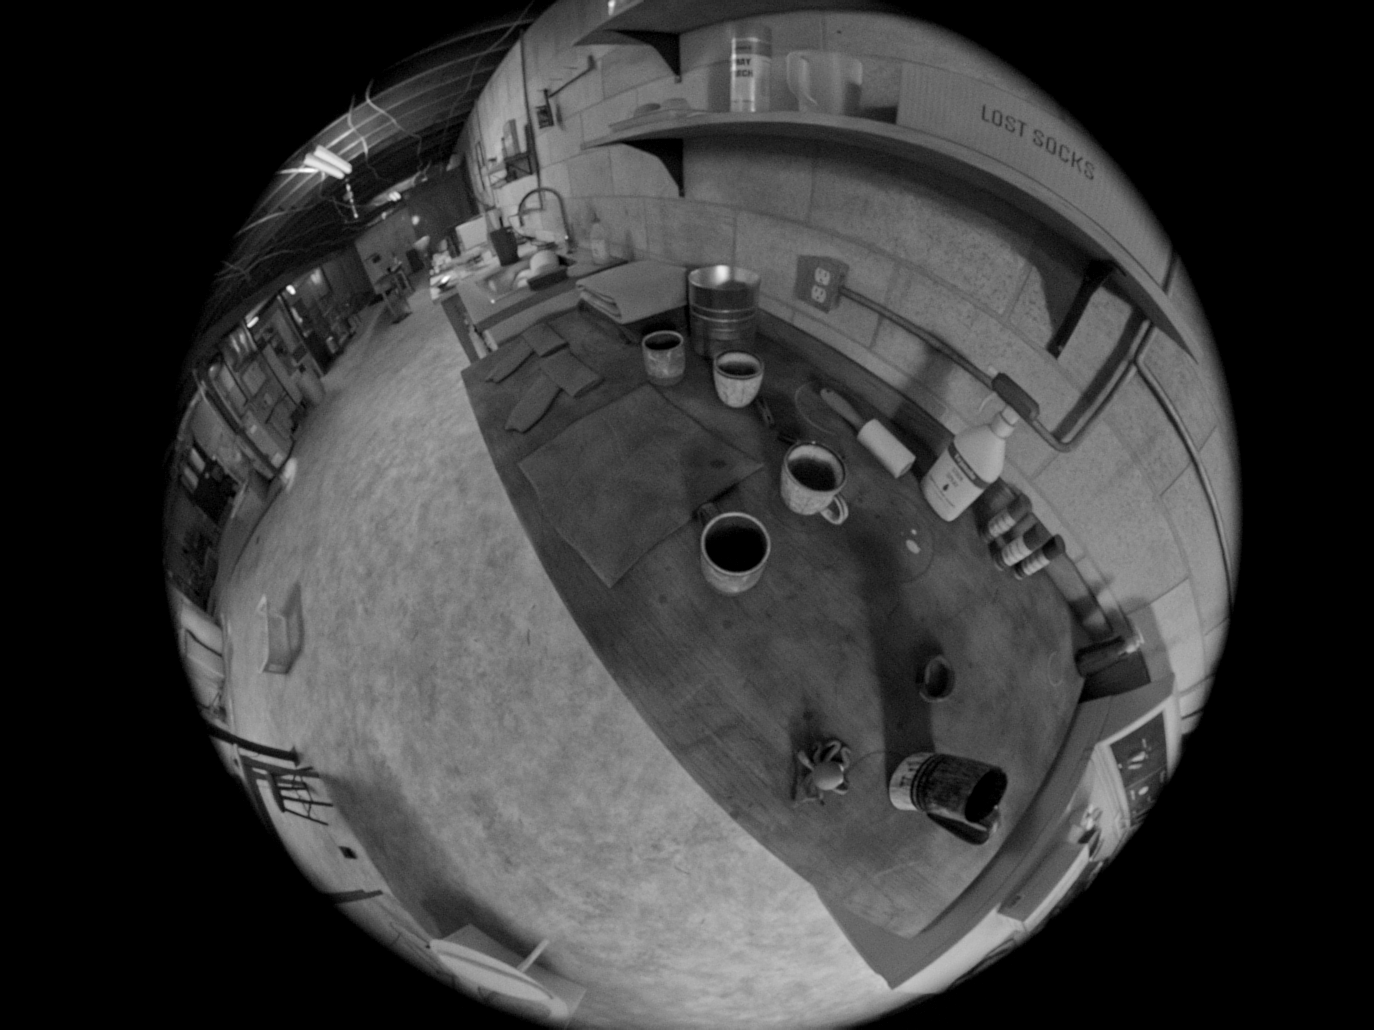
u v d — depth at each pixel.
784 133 0.298
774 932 0.504
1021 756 0.253
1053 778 0.214
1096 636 0.307
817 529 0.477
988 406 0.420
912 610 0.406
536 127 0.709
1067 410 0.286
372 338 3.292
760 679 0.371
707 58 0.228
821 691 0.359
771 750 0.324
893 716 0.333
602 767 0.940
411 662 1.073
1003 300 0.292
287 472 1.810
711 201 0.588
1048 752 0.237
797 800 0.281
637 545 0.461
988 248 0.257
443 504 1.525
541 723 1.012
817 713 0.345
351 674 0.970
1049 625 0.360
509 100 0.595
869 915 0.160
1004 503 0.458
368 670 1.006
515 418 0.600
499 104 0.650
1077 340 0.215
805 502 0.434
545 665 1.134
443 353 2.447
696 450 0.549
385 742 0.830
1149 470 0.161
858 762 0.306
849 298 0.528
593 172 0.768
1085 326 0.190
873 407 0.620
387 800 0.650
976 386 0.422
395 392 2.197
